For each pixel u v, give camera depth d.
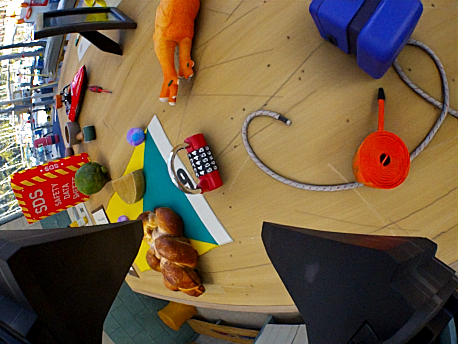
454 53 0.073
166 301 2.251
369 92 0.152
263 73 0.209
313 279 0.059
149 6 0.269
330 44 0.157
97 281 0.052
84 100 0.519
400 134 0.144
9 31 4.170
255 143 0.241
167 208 0.353
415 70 0.113
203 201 0.317
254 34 0.198
